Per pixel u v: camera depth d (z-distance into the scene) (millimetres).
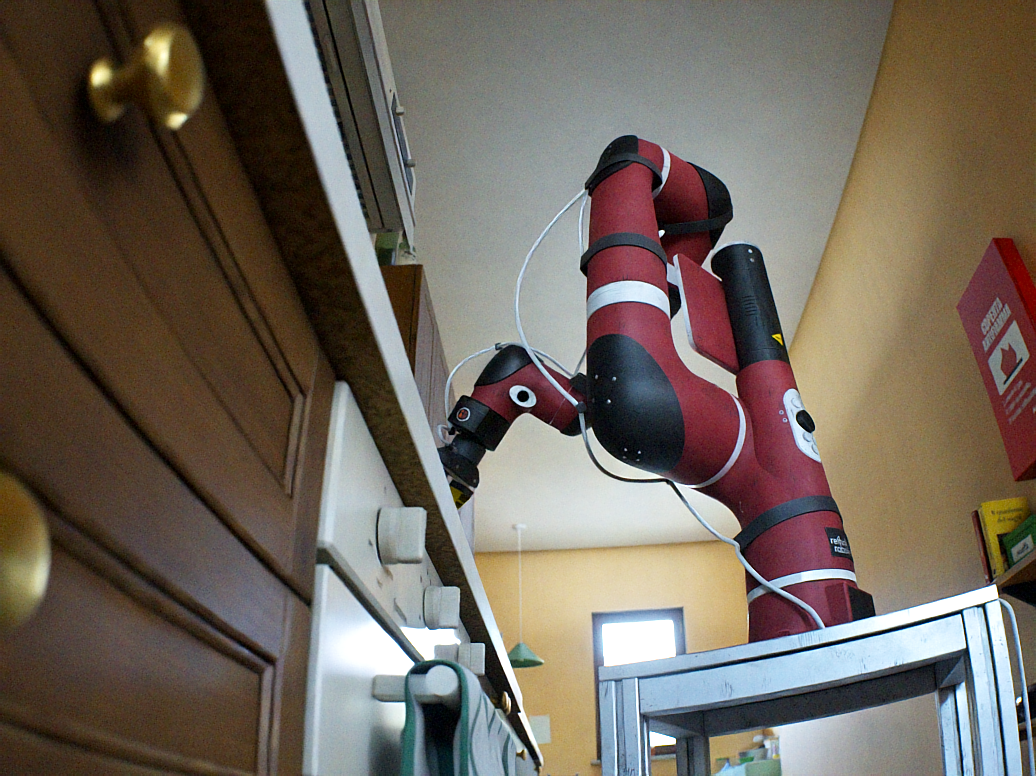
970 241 1775
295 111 274
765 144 2537
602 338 909
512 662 5028
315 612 357
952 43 1666
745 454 928
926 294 2088
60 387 166
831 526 818
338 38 972
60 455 165
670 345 907
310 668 342
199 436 248
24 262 151
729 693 657
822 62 2207
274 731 288
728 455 920
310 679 339
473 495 3272
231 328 294
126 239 210
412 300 2141
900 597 2305
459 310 3369
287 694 307
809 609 736
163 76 169
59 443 165
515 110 2448
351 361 419
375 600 465
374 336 400
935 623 595
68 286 170
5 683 136
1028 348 1437
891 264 2334
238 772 251
